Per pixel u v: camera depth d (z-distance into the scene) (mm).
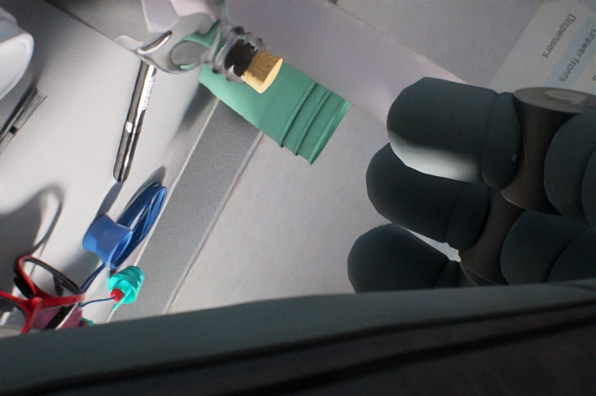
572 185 107
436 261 159
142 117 537
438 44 710
